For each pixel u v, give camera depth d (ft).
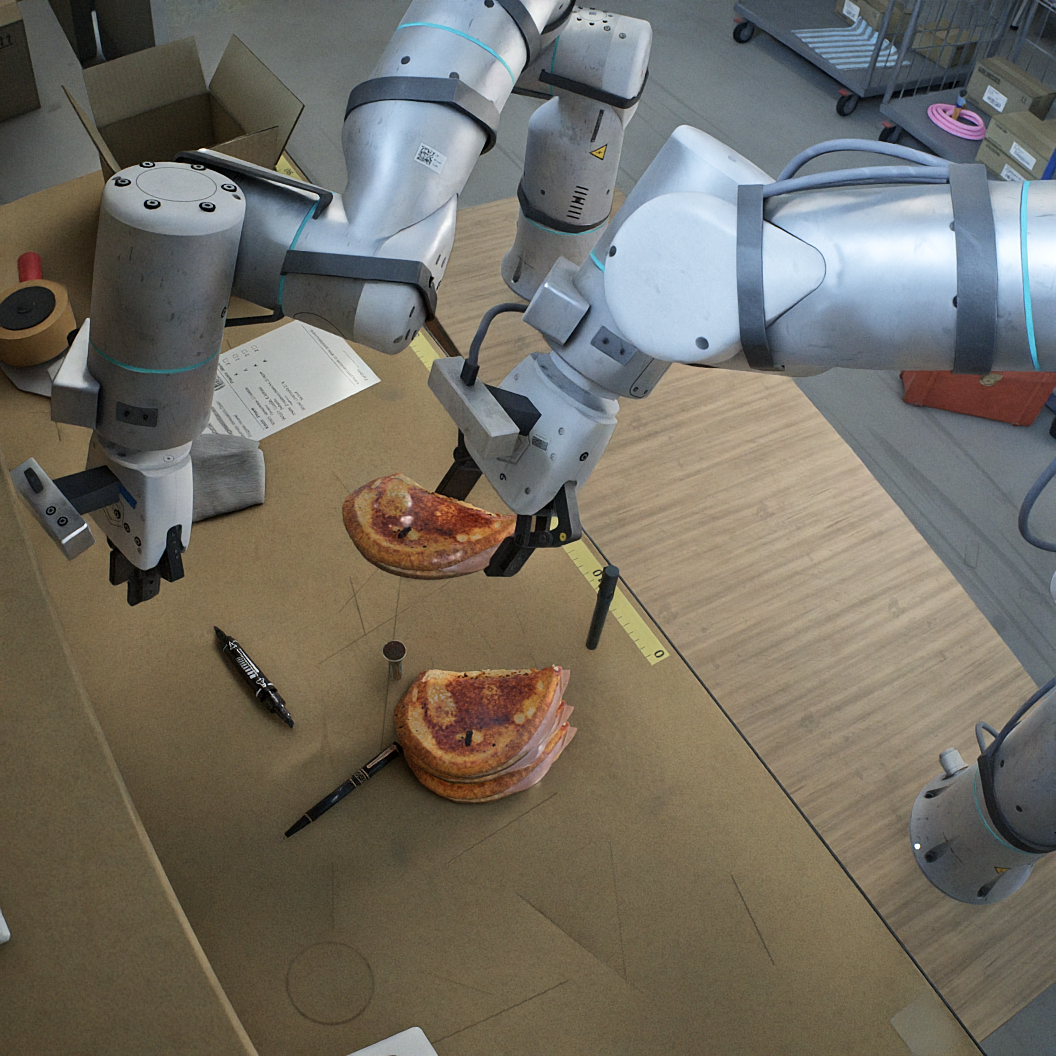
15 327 3.595
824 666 3.627
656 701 3.129
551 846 2.820
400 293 2.237
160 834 2.713
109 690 2.964
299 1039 2.414
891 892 3.119
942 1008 2.578
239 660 3.014
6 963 1.150
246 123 4.086
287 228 2.229
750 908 2.748
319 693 3.040
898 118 10.347
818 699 3.543
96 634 3.073
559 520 2.548
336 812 2.819
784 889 2.788
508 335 4.496
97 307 2.085
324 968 2.542
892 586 3.869
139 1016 1.140
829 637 3.704
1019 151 9.358
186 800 2.786
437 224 2.312
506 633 3.227
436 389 2.451
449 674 2.891
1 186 4.953
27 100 5.357
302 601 3.226
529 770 2.883
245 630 3.142
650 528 3.931
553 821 2.866
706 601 3.753
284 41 11.055
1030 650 6.860
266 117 3.979
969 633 3.766
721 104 10.903
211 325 2.172
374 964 2.565
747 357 1.808
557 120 3.952
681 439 4.220
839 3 11.682
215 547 3.315
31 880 1.227
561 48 3.653
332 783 2.871
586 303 2.322
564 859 2.799
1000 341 1.547
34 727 1.364
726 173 2.121
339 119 10.030
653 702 3.126
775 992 2.599
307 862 2.720
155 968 1.183
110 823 1.295
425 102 2.253
